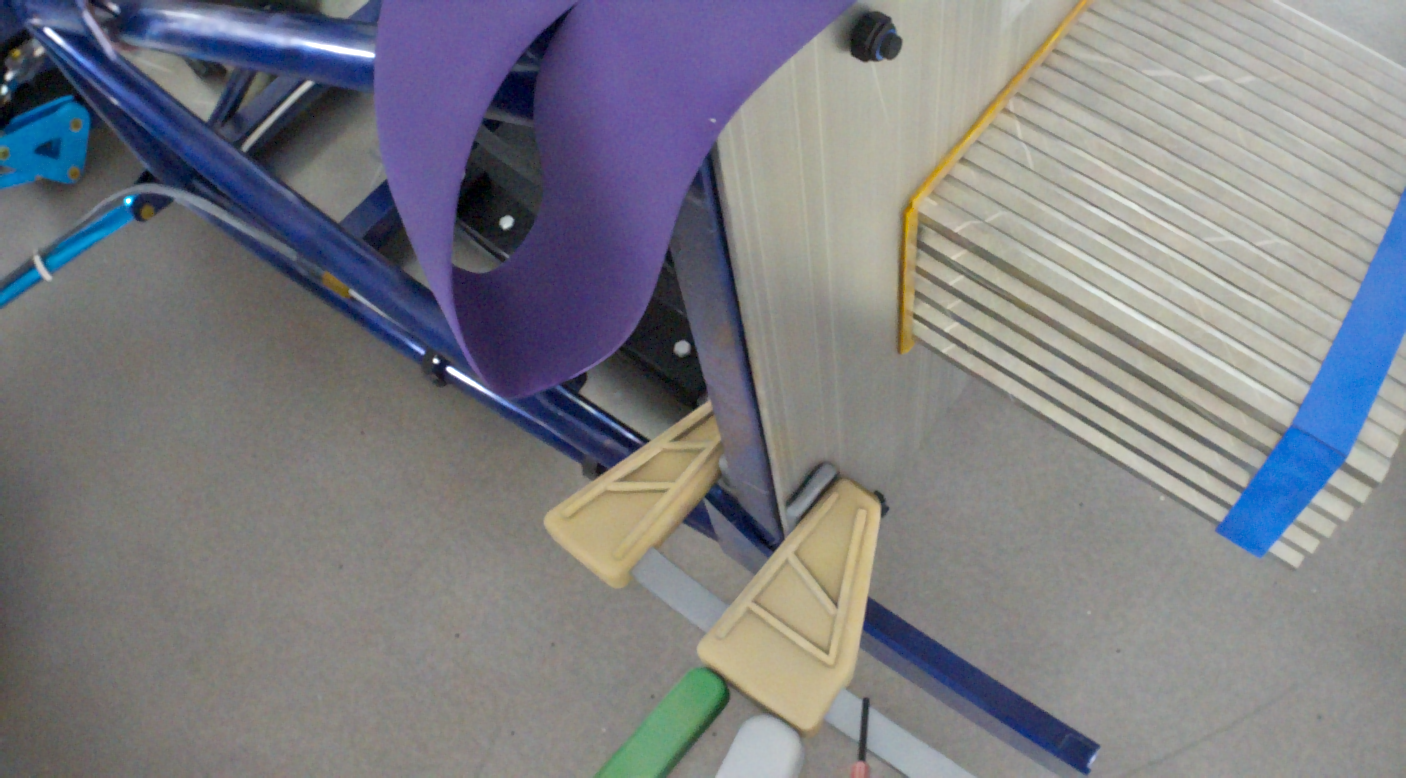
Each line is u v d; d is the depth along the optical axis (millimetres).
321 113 797
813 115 321
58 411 769
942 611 675
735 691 650
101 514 718
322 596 686
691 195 311
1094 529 701
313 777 612
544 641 670
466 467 742
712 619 463
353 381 783
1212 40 470
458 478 737
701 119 280
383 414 767
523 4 295
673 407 649
